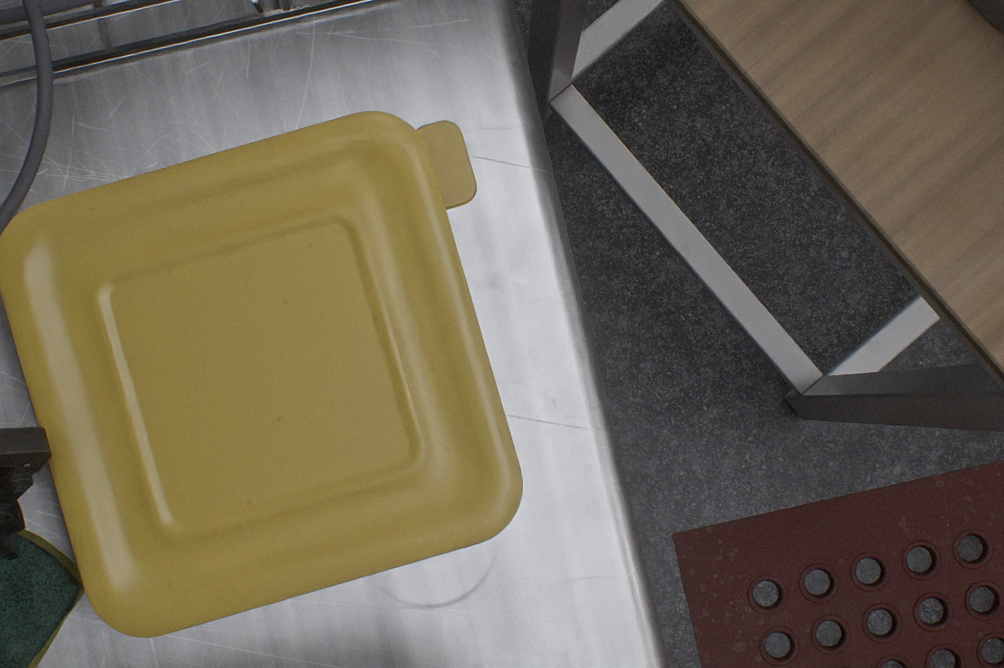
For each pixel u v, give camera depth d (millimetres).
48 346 976
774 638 1972
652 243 1985
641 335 1982
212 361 978
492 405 976
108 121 1085
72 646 1076
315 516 976
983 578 1964
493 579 1077
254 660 1076
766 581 1974
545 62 1667
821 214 1986
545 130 1989
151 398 977
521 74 1089
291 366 978
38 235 978
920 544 1963
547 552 1078
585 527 1078
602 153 1854
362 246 979
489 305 1082
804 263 1985
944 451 1979
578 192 1987
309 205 981
